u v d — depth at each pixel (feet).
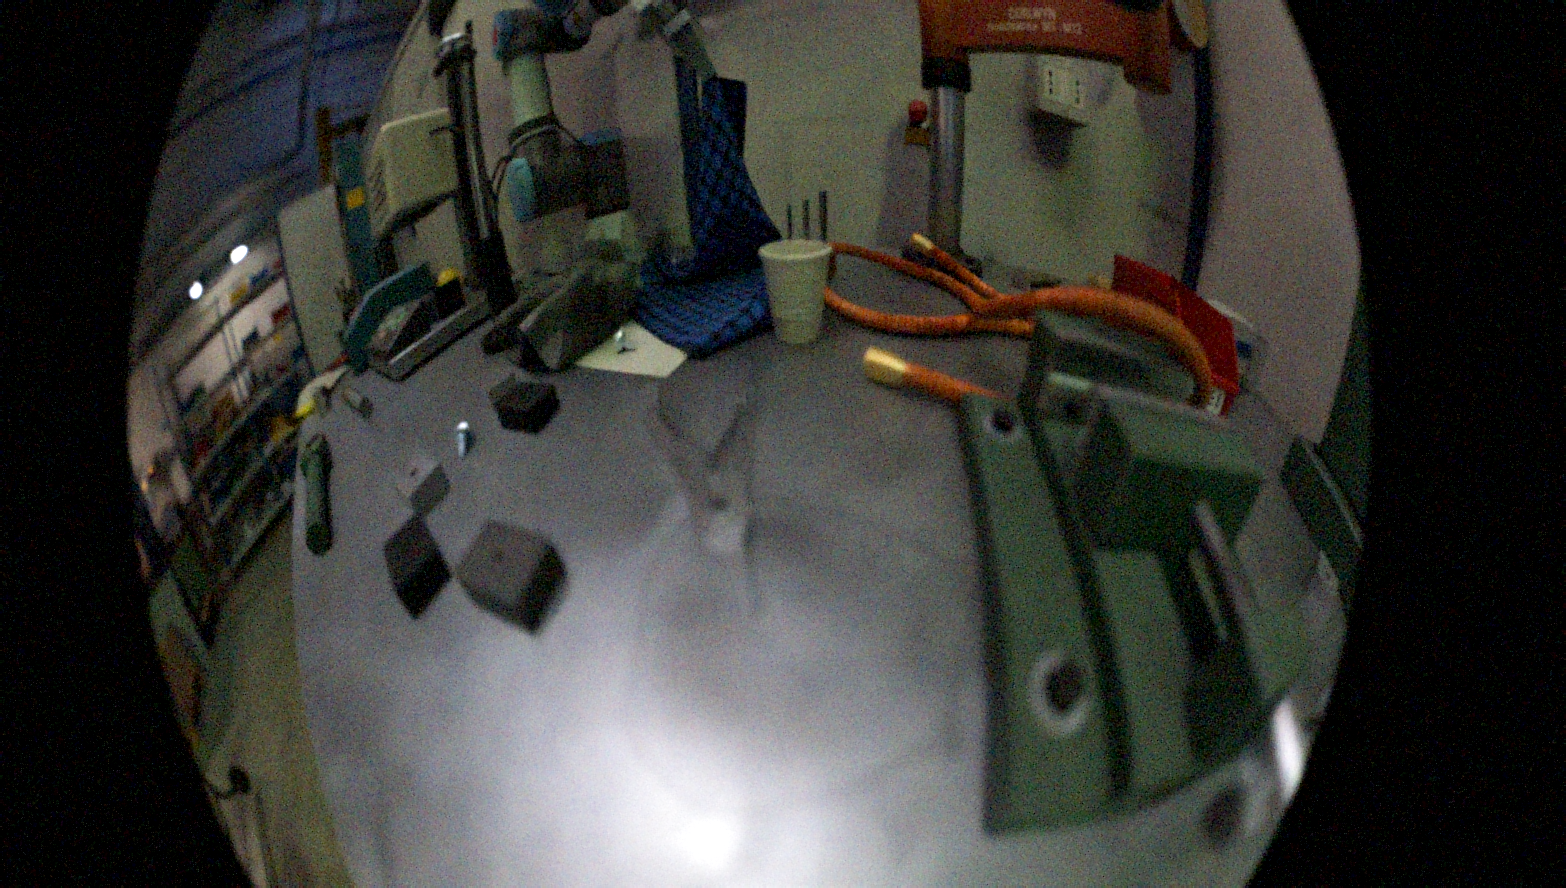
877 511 0.475
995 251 1.568
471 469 0.619
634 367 0.885
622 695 0.311
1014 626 0.256
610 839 0.201
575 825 0.205
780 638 0.356
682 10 0.776
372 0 6.745
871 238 1.829
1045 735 0.172
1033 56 0.961
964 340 0.860
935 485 0.495
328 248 3.899
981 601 0.342
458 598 0.383
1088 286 1.198
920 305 1.070
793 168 1.820
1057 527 0.322
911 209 1.676
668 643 0.359
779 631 0.363
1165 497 0.188
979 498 0.414
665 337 1.002
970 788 0.201
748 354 0.884
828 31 1.413
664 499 0.533
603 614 0.386
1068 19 0.510
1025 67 1.073
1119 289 0.784
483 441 0.698
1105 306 0.358
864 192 1.737
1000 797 0.164
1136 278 0.663
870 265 1.472
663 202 2.186
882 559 0.416
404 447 0.710
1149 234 1.036
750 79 1.668
